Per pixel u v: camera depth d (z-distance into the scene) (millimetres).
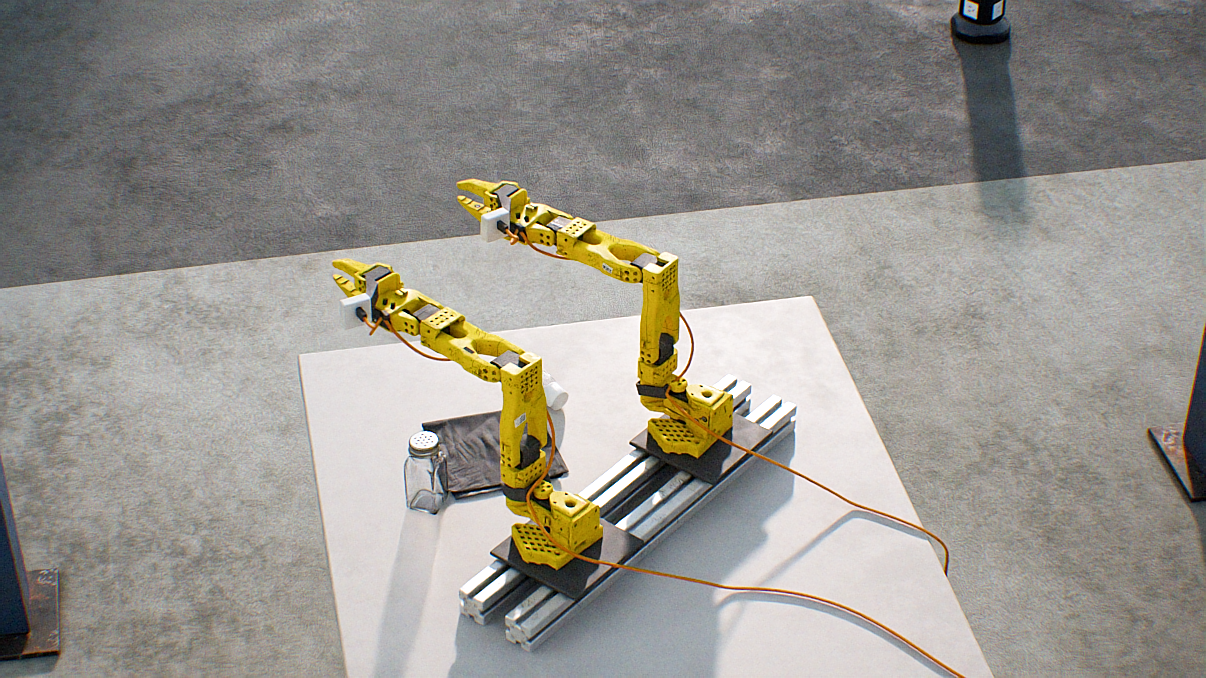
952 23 5504
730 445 2863
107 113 5176
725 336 3139
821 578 2720
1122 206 4834
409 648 2618
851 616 2662
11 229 4762
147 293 4557
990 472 4074
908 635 2634
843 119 5139
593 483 2810
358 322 2654
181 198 4861
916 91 5251
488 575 2666
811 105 5193
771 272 4617
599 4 5617
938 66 5355
